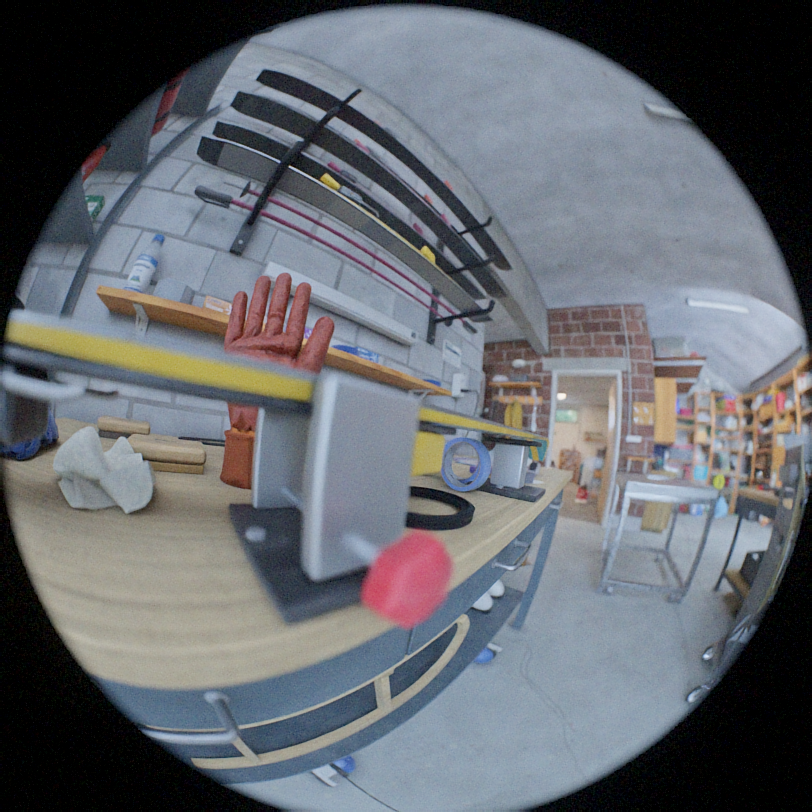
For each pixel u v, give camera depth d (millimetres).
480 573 295
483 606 808
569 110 437
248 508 168
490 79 411
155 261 283
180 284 324
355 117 424
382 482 124
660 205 747
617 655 475
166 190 252
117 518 81
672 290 1592
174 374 73
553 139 758
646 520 1981
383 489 125
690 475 2394
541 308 2914
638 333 2239
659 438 2036
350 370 789
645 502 1993
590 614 867
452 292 847
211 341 484
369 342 862
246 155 251
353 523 111
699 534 1356
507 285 1892
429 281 797
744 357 1192
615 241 1475
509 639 813
